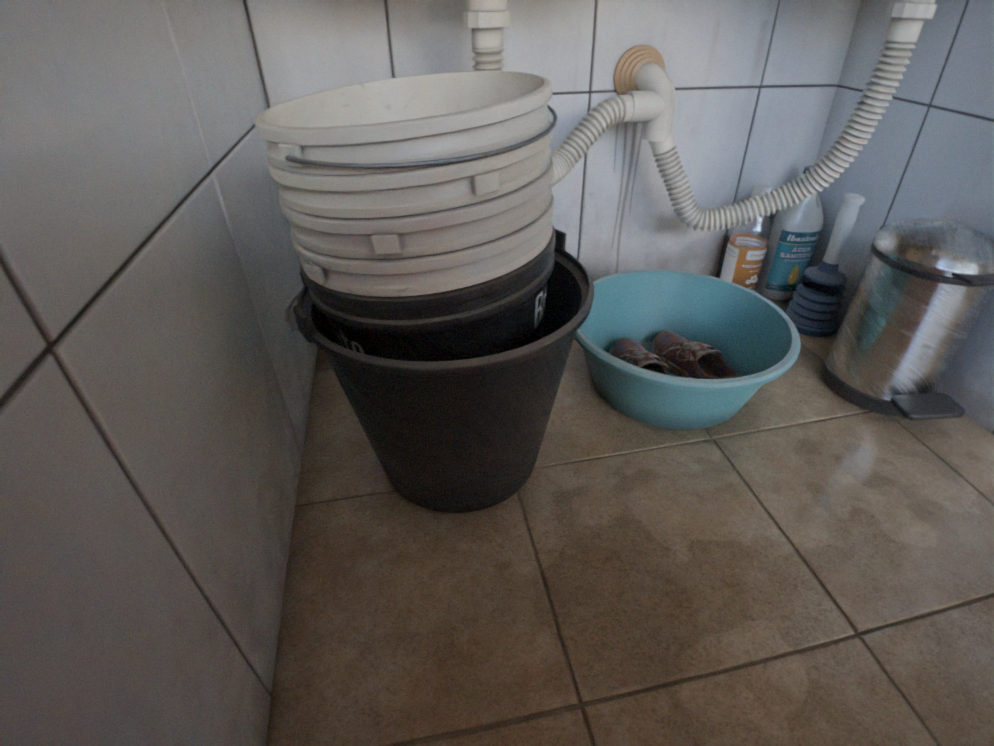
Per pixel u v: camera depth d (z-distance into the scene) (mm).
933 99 756
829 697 465
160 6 416
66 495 242
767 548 598
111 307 302
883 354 740
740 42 855
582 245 1020
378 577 581
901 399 741
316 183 396
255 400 554
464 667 500
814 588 554
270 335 647
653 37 827
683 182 860
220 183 525
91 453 266
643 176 962
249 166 641
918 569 567
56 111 267
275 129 389
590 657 504
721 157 968
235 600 427
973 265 633
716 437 753
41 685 207
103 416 281
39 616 213
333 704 473
